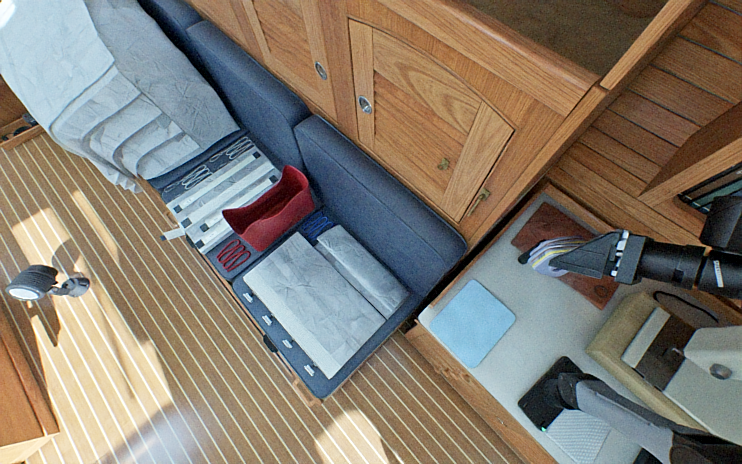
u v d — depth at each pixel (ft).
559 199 3.055
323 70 2.427
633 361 2.276
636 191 2.529
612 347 2.352
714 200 1.203
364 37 1.740
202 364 4.787
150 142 4.013
